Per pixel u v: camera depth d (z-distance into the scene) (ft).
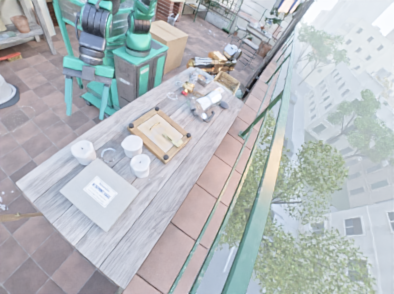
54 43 5.971
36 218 2.880
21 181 1.406
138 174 1.822
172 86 3.088
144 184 1.875
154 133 2.226
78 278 2.619
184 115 2.748
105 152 1.920
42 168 1.551
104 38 1.179
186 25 11.978
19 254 2.454
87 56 1.158
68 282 2.526
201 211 2.525
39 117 4.076
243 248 0.893
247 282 0.788
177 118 2.654
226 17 14.240
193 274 1.976
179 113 2.735
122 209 1.536
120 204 1.555
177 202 1.889
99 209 1.459
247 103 4.832
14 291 2.140
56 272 2.539
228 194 2.862
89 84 4.496
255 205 1.095
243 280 0.789
